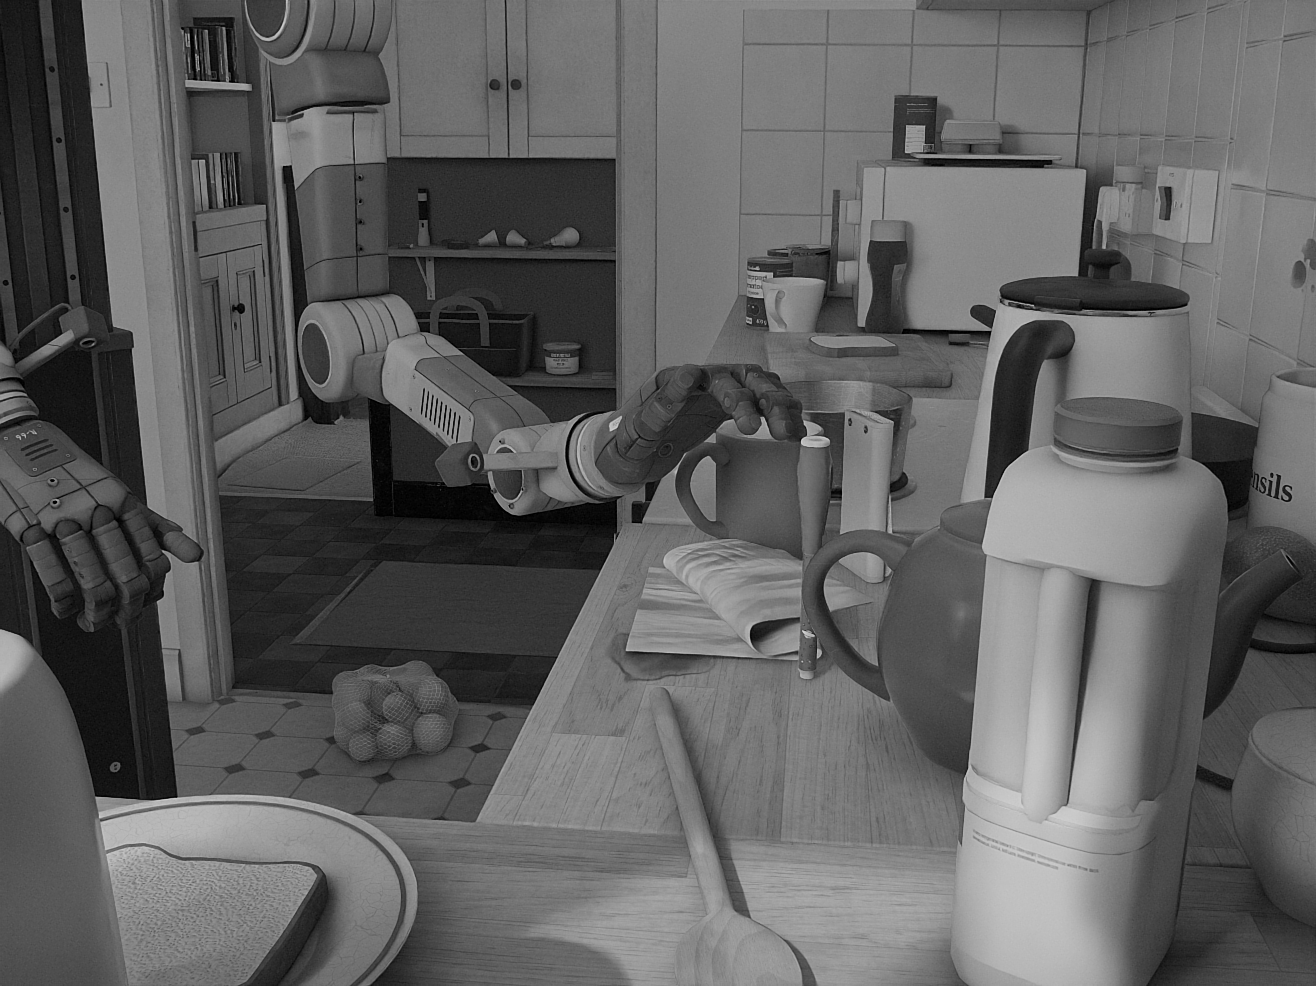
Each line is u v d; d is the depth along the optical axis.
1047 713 0.460
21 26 1.132
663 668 0.812
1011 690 0.483
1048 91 2.409
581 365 4.132
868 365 1.722
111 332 1.241
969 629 0.639
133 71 2.578
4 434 0.865
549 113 3.750
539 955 0.532
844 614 0.905
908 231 2.037
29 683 0.327
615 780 0.675
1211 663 0.651
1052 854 0.471
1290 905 0.552
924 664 0.654
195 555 0.893
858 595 0.866
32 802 0.316
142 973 0.486
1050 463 0.475
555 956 0.531
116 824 0.591
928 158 2.051
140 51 2.561
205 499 2.844
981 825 0.488
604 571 0.989
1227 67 1.537
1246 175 1.456
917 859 0.603
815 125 2.470
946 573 0.654
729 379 0.814
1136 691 0.458
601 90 3.717
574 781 0.673
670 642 0.842
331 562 3.870
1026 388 0.767
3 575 1.207
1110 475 0.458
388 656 3.195
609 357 4.116
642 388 0.868
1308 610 0.871
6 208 1.153
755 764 0.692
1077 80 2.398
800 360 1.754
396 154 3.820
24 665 0.330
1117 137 2.112
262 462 4.994
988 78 2.414
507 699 2.962
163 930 0.512
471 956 0.531
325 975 0.490
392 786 2.568
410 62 3.755
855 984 0.515
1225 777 0.668
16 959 0.306
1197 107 1.657
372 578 3.725
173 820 0.597
